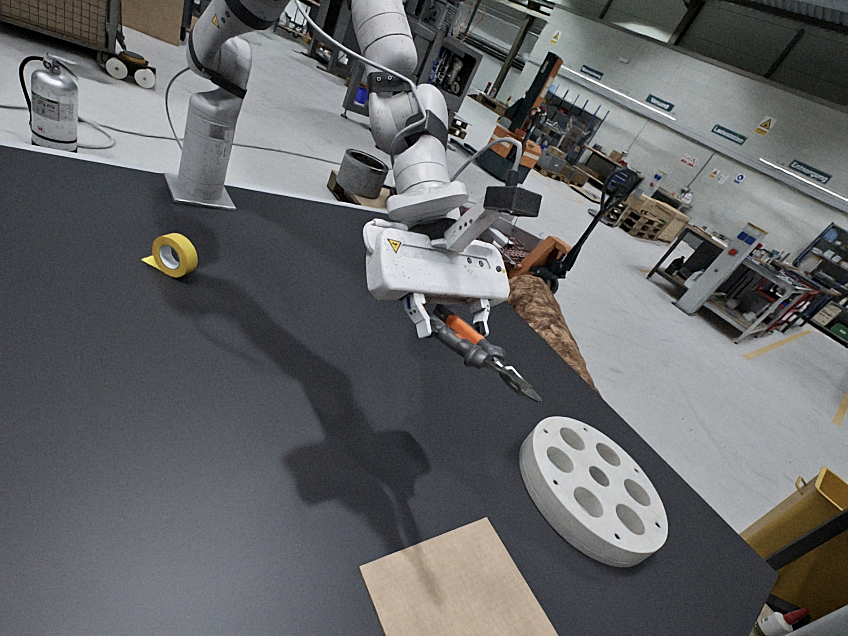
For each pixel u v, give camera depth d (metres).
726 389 3.999
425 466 0.656
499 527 0.627
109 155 2.538
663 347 4.163
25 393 0.488
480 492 0.663
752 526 2.022
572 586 0.602
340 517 0.534
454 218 0.517
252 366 0.663
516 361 1.030
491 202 0.441
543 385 0.997
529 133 7.004
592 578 0.627
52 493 0.425
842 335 9.675
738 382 4.317
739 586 0.750
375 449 0.640
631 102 13.183
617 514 0.728
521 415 0.867
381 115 0.559
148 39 4.816
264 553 0.465
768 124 10.821
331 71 8.470
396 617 0.468
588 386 1.089
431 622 0.480
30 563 0.378
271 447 0.569
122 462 0.475
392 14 0.543
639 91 13.003
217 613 0.407
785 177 10.580
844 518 1.544
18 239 0.660
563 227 6.566
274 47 8.044
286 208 1.140
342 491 0.563
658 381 3.448
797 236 10.508
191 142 0.903
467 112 14.668
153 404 0.544
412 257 0.483
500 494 0.678
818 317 9.960
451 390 0.832
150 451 0.497
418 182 0.523
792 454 3.462
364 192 3.358
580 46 14.281
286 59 7.598
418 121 0.534
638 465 0.908
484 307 0.541
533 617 0.537
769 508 2.637
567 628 0.549
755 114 11.004
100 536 0.415
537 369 1.044
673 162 12.413
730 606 0.703
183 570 0.422
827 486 1.903
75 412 0.495
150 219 0.845
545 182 9.546
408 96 0.555
